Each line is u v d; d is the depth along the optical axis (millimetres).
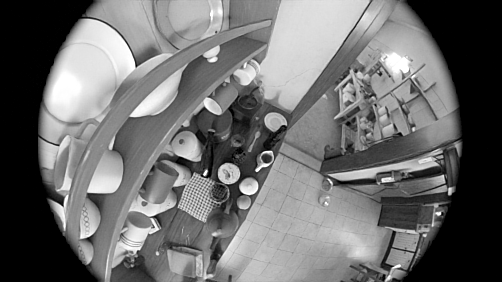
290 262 929
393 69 908
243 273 829
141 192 176
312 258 950
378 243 943
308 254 981
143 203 272
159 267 258
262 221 1158
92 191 65
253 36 330
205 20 211
